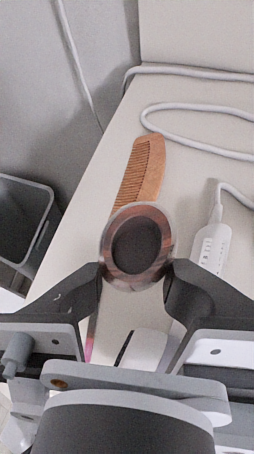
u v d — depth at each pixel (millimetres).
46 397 74
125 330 240
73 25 190
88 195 236
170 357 150
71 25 191
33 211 752
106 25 178
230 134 171
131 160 209
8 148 504
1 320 70
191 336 55
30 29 211
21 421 793
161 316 221
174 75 179
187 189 194
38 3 179
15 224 819
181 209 199
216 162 180
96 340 256
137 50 190
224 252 163
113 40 190
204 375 57
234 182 176
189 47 156
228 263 189
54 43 218
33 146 450
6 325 68
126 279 76
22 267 653
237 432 52
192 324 55
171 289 91
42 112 343
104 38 191
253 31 124
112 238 70
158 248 75
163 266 71
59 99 301
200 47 152
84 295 99
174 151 193
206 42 146
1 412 1464
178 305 91
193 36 146
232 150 172
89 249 245
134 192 210
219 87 166
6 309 855
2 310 844
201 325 52
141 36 164
